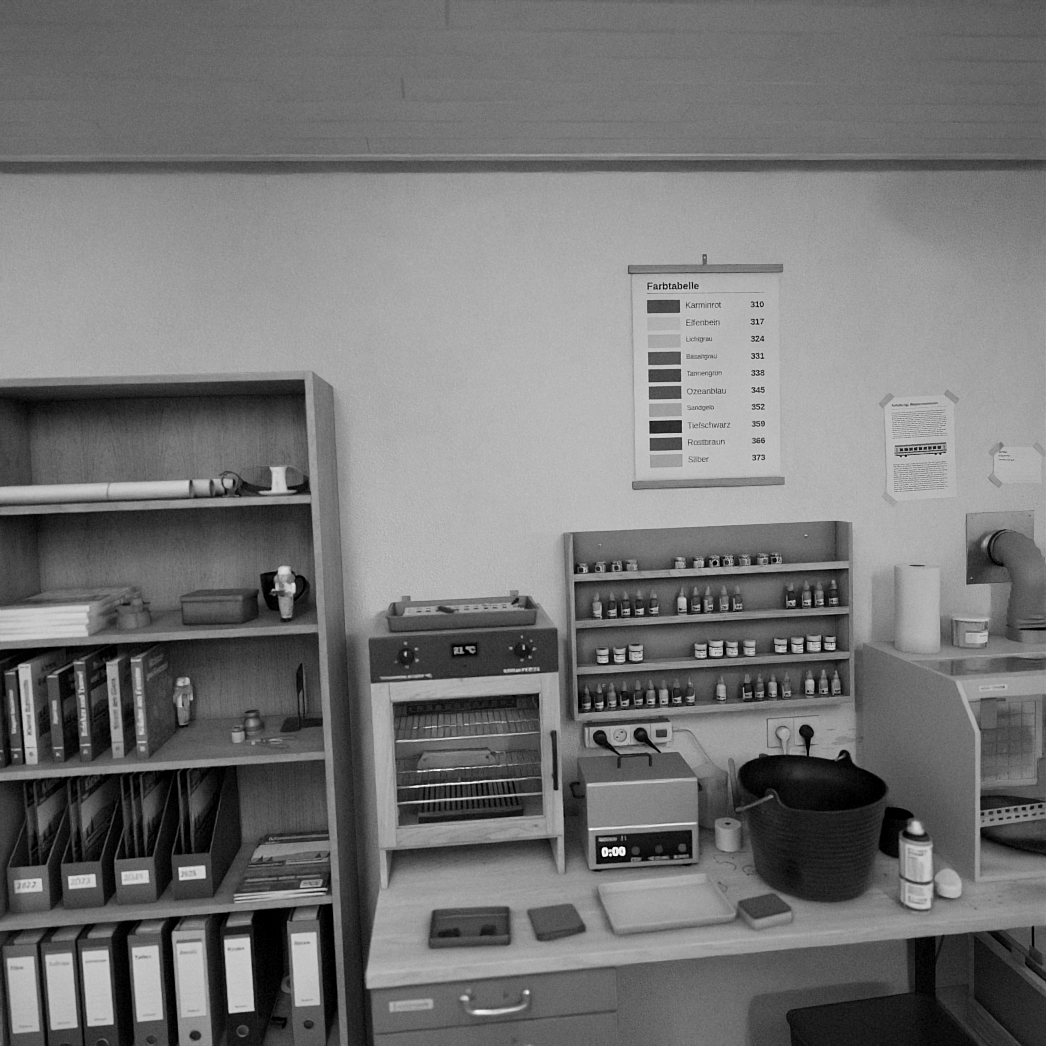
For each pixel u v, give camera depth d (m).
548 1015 1.563
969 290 2.204
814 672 2.226
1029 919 1.629
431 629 1.826
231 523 2.039
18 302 1.981
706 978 2.262
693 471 2.161
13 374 1.991
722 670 2.201
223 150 1.862
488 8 1.328
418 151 1.910
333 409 2.040
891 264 2.179
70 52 1.419
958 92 1.701
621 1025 2.247
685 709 2.122
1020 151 2.051
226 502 1.737
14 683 1.763
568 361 2.115
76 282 1.991
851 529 2.133
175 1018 1.862
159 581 2.032
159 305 2.012
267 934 1.950
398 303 2.066
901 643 2.081
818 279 2.163
